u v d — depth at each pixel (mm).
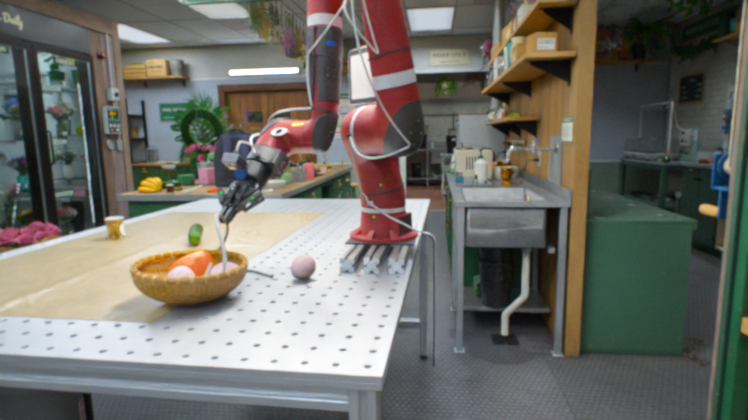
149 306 990
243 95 7796
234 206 1101
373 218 1361
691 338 2831
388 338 815
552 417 2074
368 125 1193
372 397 707
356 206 2342
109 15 5707
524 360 2598
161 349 789
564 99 2651
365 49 1359
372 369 708
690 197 4981
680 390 2270
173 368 739
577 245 2532
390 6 1062
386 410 2149
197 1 3571
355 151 1297
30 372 795
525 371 2478
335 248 1475
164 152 8044
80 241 1633
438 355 2674
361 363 728
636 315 2609
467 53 7174
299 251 1445
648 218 2582
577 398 2218
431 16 6001
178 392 757
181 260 1023
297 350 776
